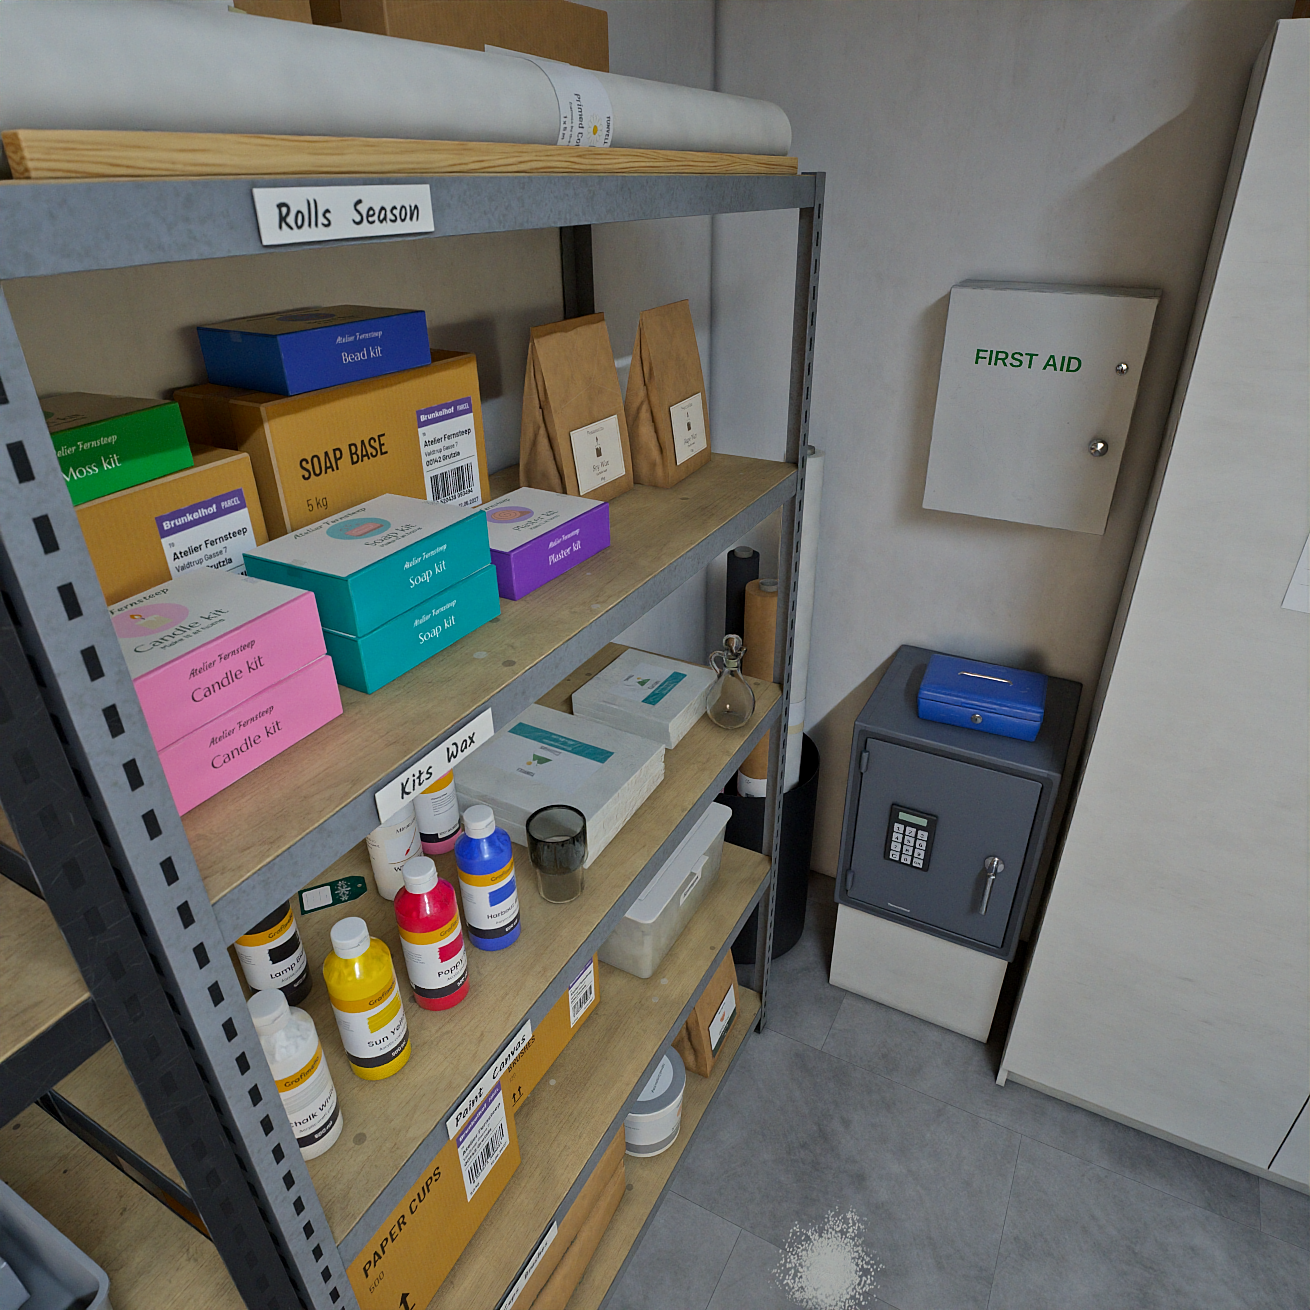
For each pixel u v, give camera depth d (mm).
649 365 1298
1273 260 1120
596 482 1280
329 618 811
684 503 1309
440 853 1273
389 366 978
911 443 1948
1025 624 2001
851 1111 1947
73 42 428
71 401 790
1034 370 1628
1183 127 1485
